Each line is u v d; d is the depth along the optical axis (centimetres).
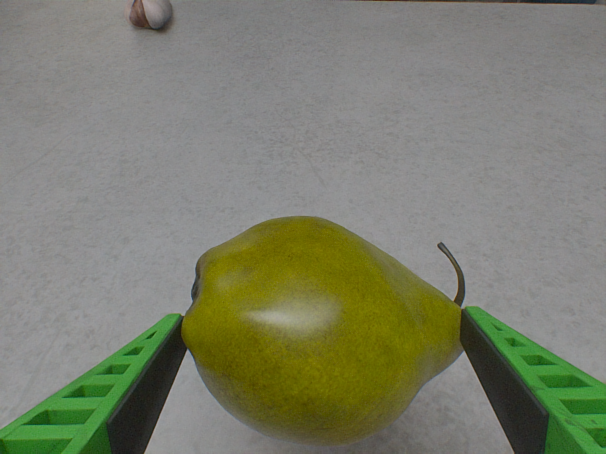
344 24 57.4
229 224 35.0
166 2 56.7
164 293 30.9
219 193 37.4
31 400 26.2
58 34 58.2
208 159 40.4
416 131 42.1
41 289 31.5
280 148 41.1
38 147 42.4
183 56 53.2
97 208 36.7
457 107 44.5
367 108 44.9
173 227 35.0
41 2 65.4
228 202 36.6
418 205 35.7
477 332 12.2
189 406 25.7
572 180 37.0
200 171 39.3
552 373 9.9
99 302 30.6
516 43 52.7
